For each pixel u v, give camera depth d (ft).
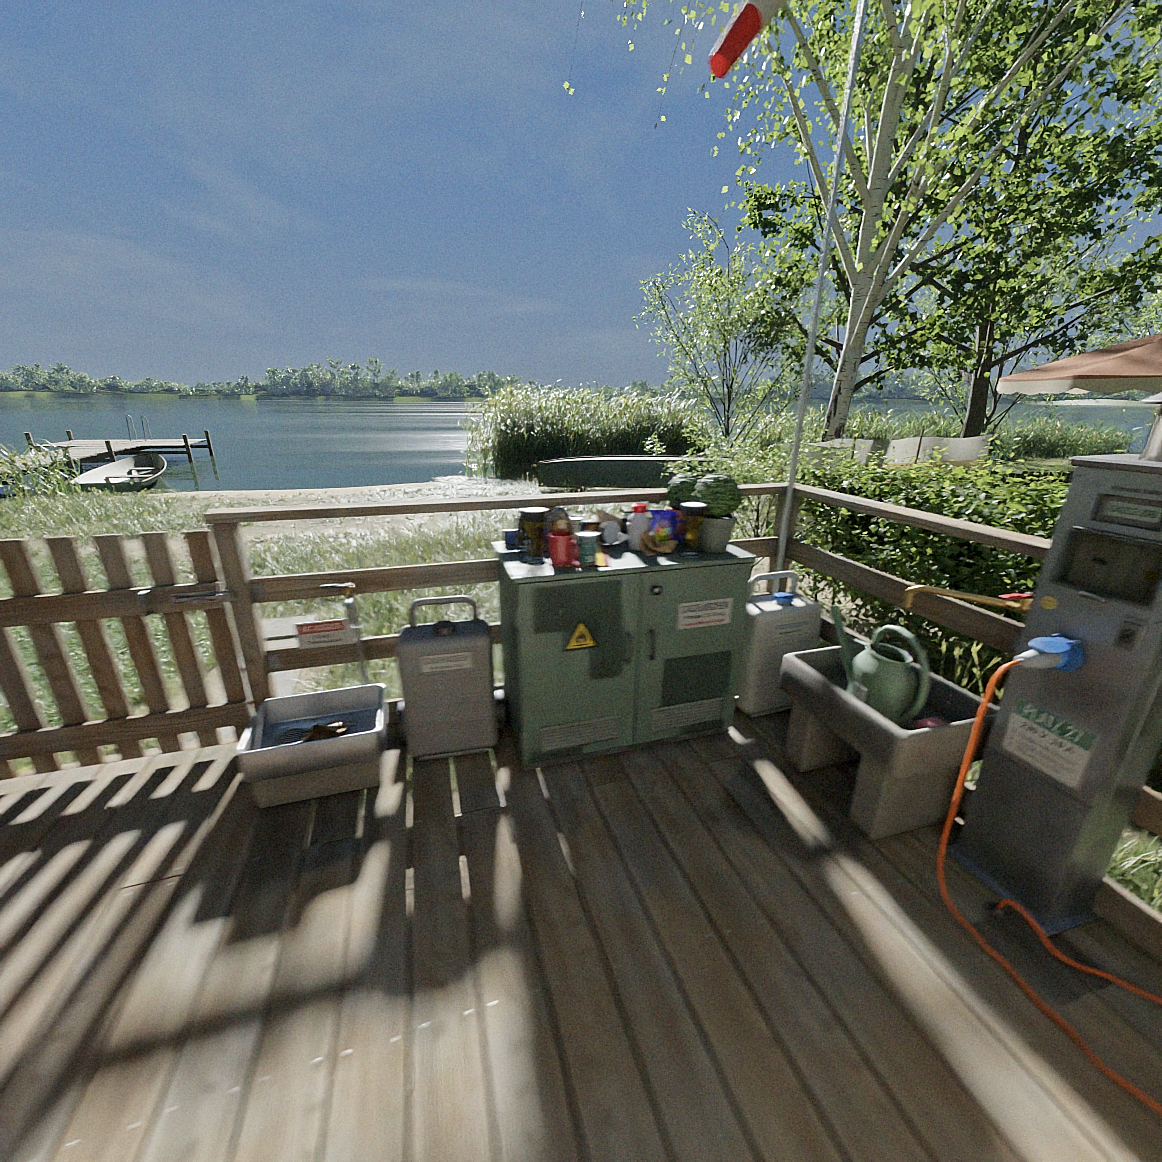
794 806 5.839
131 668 11.767
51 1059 3.687
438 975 4.145
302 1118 3.369
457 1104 3.422
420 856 5.181
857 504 6.534
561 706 6.121
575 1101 3.439
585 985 4.082
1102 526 3.912
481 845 5.305
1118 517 3.855
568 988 4.061
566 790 6.038
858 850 5.296
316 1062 3.633
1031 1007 4.005
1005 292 37.949
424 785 6.104
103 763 6.497
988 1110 3.443
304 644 6.372
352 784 5.981
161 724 6.289
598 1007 3.941
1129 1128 3.395
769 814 5.723
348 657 6.745
